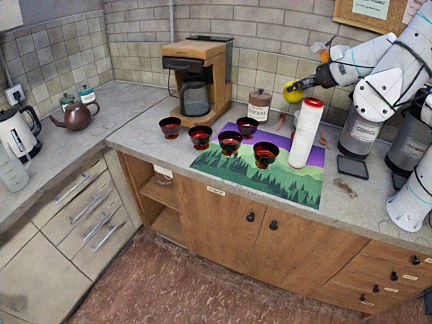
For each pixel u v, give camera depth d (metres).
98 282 1.198
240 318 1.086
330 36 0.796
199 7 0.959
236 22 0.939
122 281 1.227
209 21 0.988
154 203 1.373
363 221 0.574
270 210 0.749
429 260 0.539
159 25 1.108
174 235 1.351
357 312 1.044
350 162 0.791
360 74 0.468
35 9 0.778
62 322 0.925
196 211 0.965
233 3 0.885
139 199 1.214
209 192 0.839
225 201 0.828
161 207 1.474
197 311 1.116
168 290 1.210
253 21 0.904
